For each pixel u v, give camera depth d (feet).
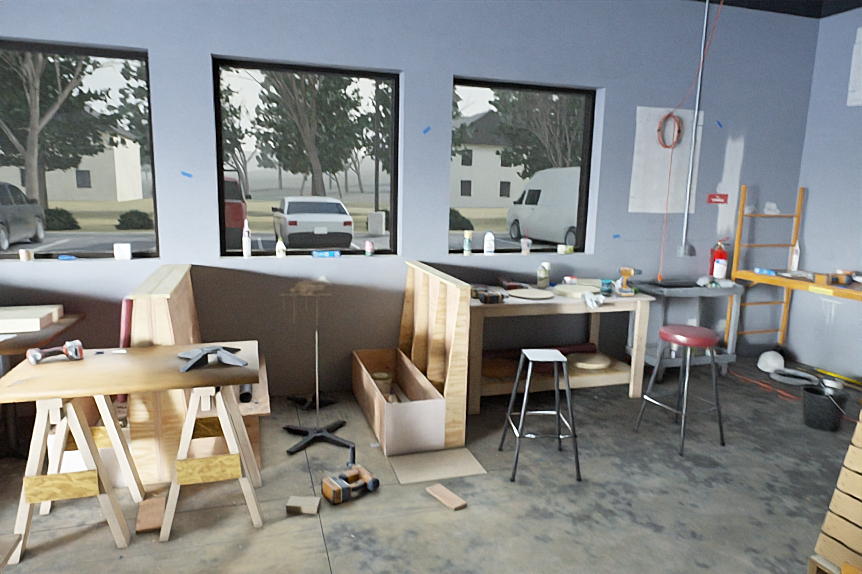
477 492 10.423
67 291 13.118
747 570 8.433
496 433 12.961
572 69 15.853
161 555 8.460
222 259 13.994
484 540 9.004
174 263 13.688
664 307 16.067
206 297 14.036
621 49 16.189
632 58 16.339
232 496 10.098
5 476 10.594
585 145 17.010
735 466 11.654
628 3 16.009
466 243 15.958
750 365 18.595
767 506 10.182
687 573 8.335
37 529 9.017
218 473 8.813
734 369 18.129
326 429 12.616
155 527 9.047
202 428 10.241
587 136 16.924
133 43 12.662
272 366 14.808
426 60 14.626
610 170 16.753
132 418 10.175
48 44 12.577
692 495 10.494
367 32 14.083
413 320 15.635
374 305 15.337
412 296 15.506
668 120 17.039
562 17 15.507
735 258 18.033
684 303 18.385
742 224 17.840
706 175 17.784
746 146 18.044
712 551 8.862
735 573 8.360
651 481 10.968
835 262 17.810
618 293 15.239
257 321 14.499
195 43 13.020
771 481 11.077
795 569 8.481
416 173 15.055
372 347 15.524
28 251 12.859
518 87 15.950
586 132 16.946
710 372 17.766
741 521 9.695
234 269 14.117
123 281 13.427
